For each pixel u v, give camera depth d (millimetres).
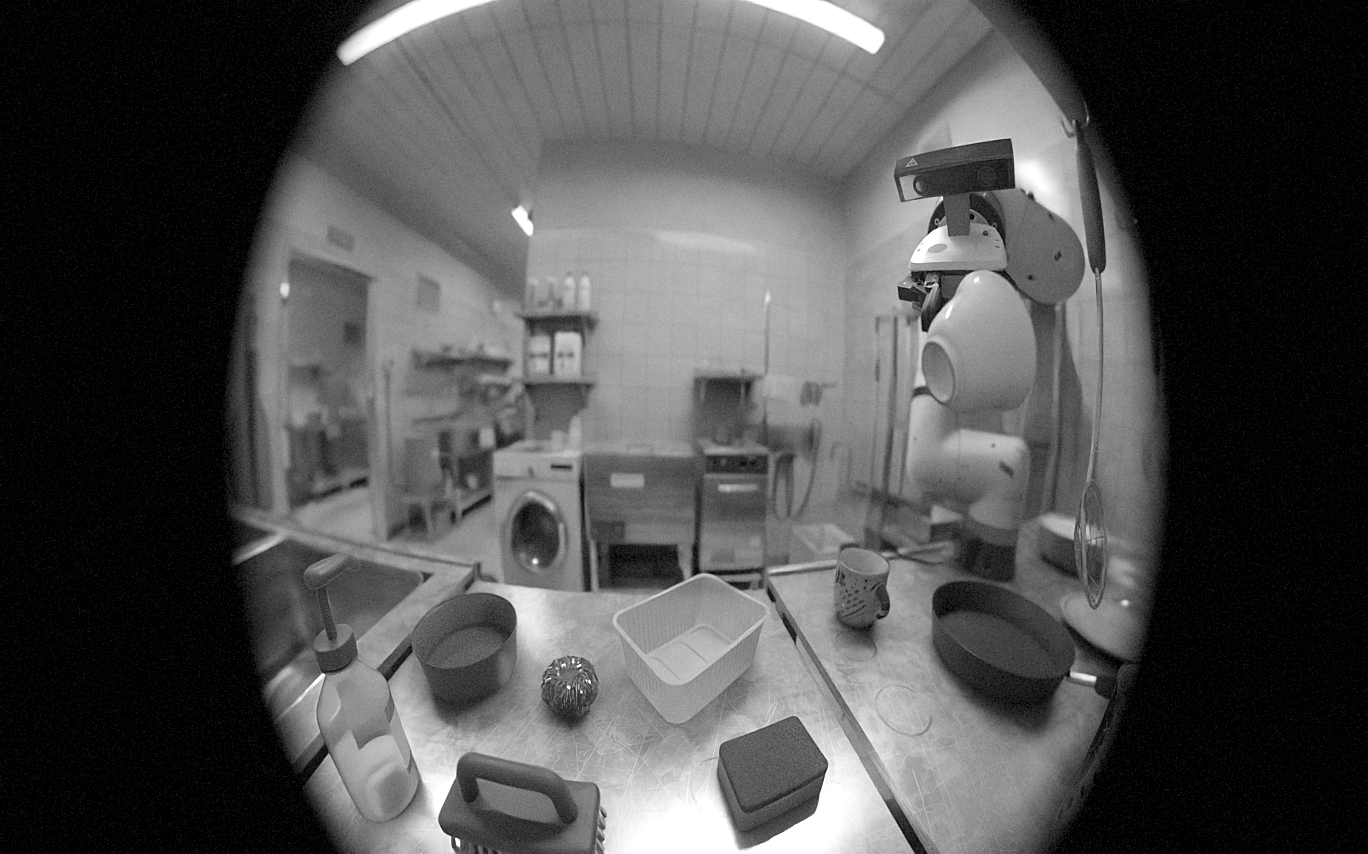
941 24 829
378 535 2171
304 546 390
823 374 2568
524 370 2230
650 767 254
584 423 2344
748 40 1280
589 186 2139
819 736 283
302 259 2154
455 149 1804
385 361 2136
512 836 144
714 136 2107
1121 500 509
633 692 343
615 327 2300
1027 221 232
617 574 2140
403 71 982
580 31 1184
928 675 310
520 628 415
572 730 279
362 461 3393
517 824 153
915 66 1128
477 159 2005
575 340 2088
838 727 290
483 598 391
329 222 1252
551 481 1813
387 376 2188
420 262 2501
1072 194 592
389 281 2077
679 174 2226
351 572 420
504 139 1881
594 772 240
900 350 1864
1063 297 229
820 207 2407
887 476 1520
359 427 3317
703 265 2338
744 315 2424
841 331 2552
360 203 1525
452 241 3031
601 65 1435
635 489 1880
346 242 1467
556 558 1820
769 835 193
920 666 327
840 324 2544
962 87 1002
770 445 2567
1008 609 357
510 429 4162
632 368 2352
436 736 219
